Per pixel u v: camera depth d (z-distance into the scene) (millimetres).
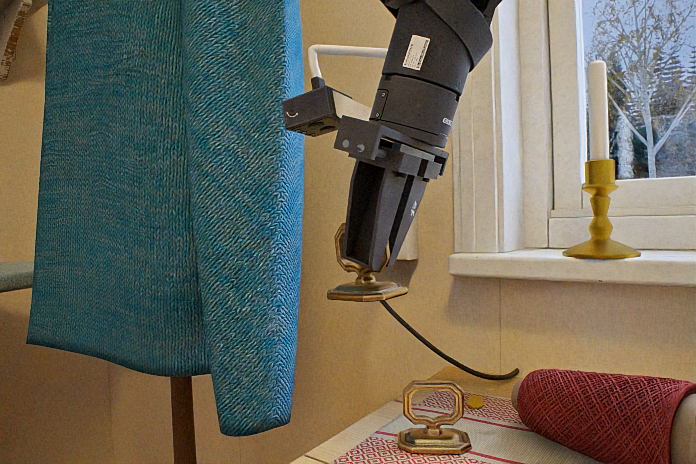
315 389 825
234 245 411
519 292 615
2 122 1051
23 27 1083
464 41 299
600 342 559
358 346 769
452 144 654
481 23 299
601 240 534
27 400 1088
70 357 1174
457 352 668
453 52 300
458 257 612
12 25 969
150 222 443
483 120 626
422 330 700
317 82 368
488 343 642
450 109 315
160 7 437
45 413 1121
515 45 679
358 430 464
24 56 1087
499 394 548
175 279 451
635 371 537
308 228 823
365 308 758
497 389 565
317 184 808
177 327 466
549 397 403
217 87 412
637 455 325
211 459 1005
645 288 530
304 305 834
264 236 417
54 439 1136
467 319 658
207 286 415
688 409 313
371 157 269
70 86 476
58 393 1147
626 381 359
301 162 461
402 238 365
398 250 366
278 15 419
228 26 419
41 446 1110
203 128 410
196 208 415
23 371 1083
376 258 330
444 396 544
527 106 697
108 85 444
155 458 1136
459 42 300
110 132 447
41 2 982
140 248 448
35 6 998
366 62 742
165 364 470
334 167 786
